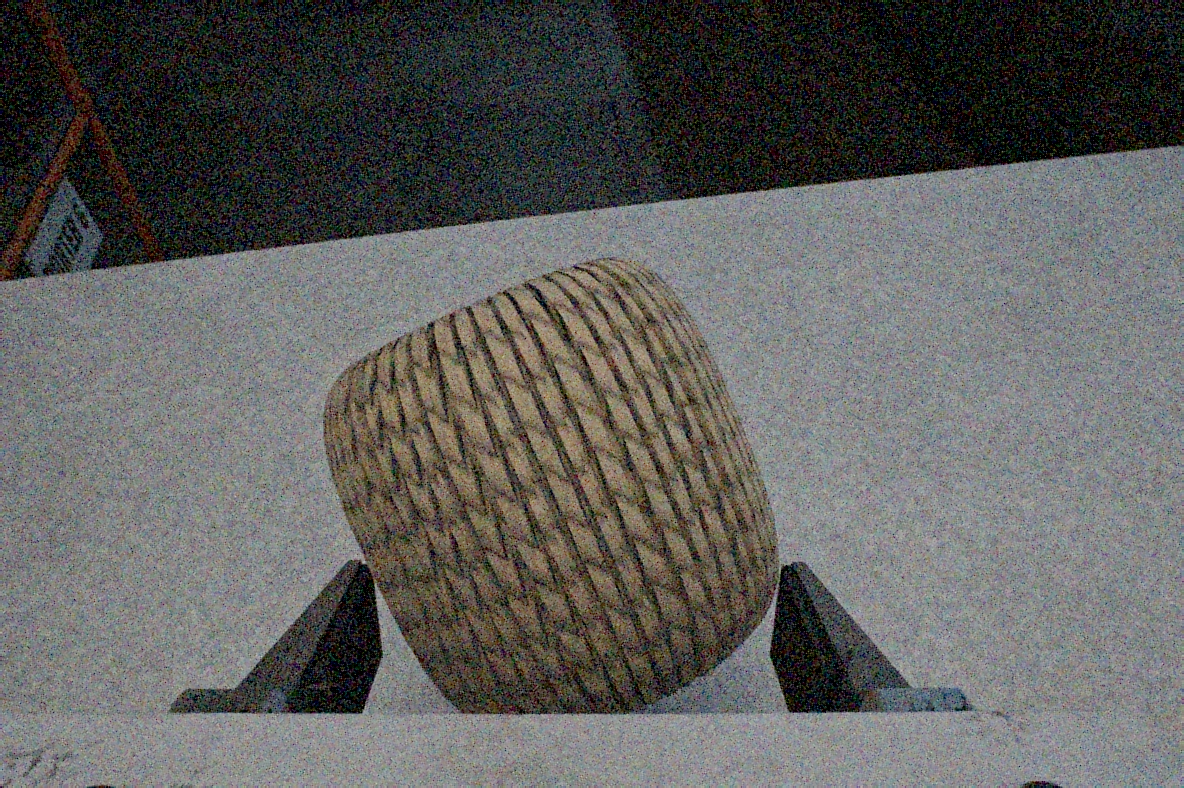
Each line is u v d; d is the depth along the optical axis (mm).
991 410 361
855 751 84
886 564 314
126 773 80
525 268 431
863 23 2461
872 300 408
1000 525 323
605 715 89
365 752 83
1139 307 401
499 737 85
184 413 372
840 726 88
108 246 1855
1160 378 371
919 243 436
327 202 1940
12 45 1778
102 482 348
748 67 2303
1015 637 293
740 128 2100
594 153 2042
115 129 2098
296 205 1936
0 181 1698
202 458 355
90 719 86
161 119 2210
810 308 406
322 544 326
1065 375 373
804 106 2162
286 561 321
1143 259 424
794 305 407
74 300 424
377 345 397
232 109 2232
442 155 2055
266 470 350
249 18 2595
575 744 85
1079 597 303
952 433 354
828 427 357
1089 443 348
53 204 1033
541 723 88
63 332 409
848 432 355
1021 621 297
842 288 415
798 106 2163
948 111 2104
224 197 1966
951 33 1971
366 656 146
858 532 323
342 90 2280
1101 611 299
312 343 399
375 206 1925
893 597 305
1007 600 303
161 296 424
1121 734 87
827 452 349
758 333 395
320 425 365
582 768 82
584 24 2499
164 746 83
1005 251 430
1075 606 300
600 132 2104
